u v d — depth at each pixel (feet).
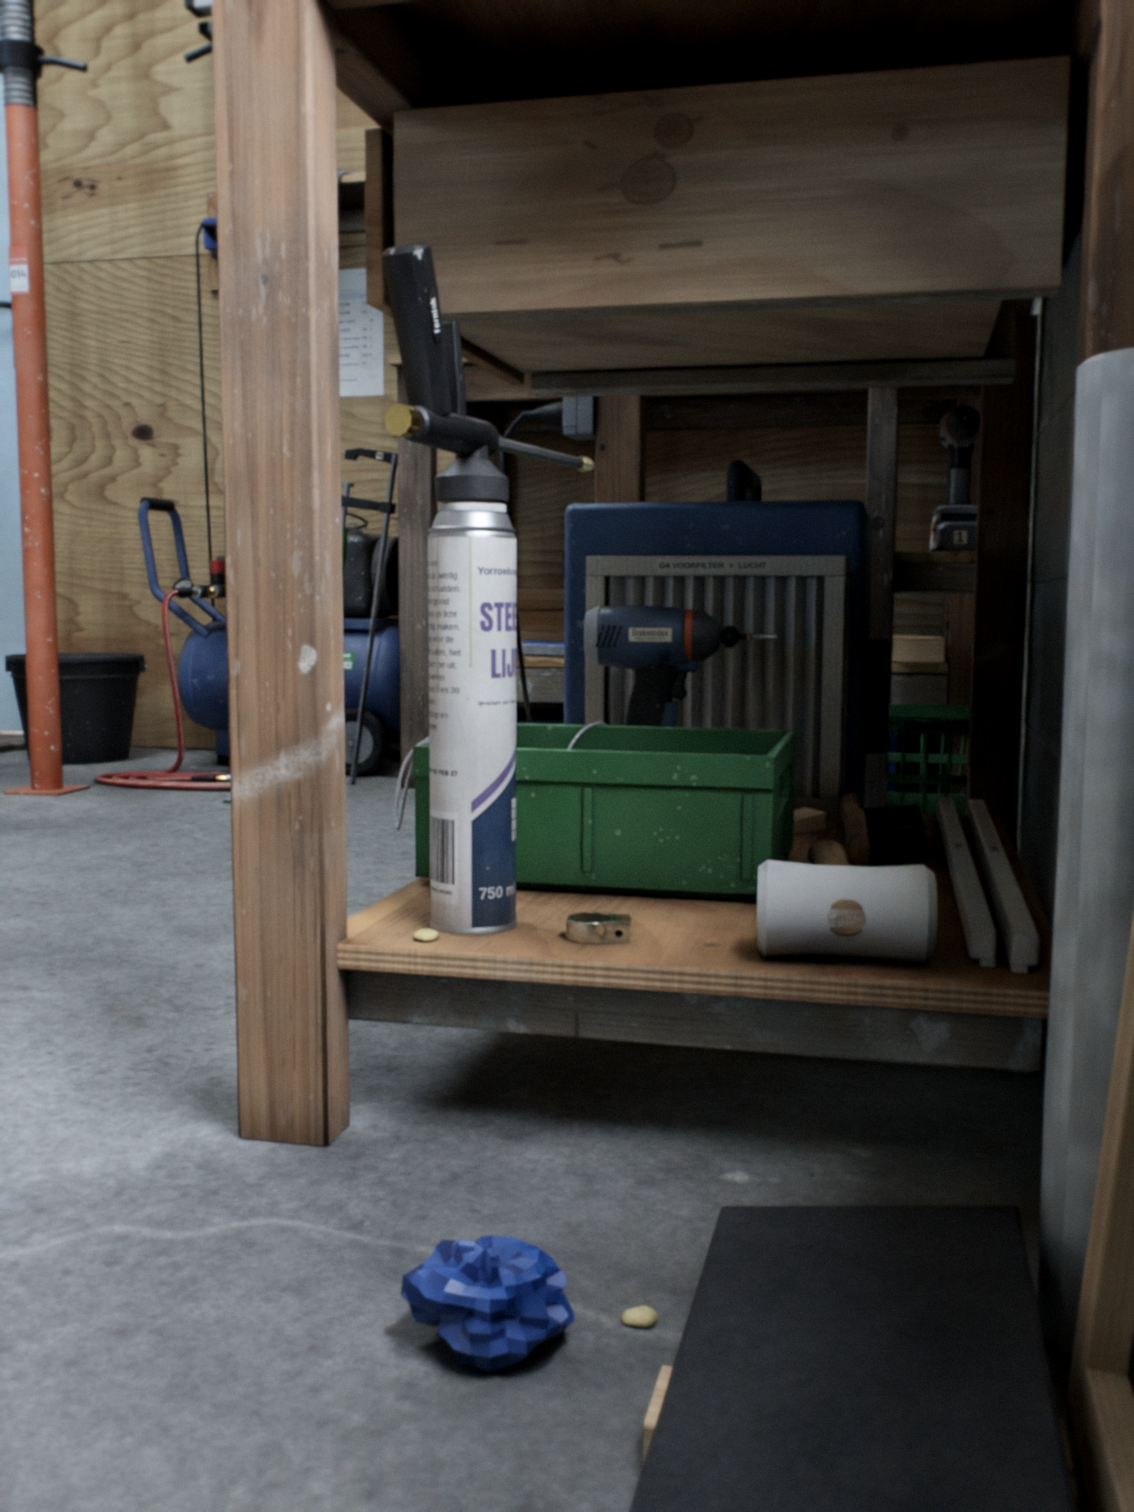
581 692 5.550
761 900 2.993
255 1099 3.197
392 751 10.716
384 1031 4.027
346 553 9.265
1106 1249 2.015
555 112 3.538
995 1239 2.297
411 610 9.114
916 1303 2.114
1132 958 2.038
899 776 7.179
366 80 3.429
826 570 4.986
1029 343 6.176
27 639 8.849
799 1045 3.037
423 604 9.091
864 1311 2.107
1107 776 2.166
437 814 3.285
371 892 5.946
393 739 10.718
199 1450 2.039
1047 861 5.339
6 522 11.911
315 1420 2.115
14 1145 3.174
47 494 8.781
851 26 3.644
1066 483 5.084
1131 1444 1.855
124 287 11.299
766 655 5.109
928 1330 2.033
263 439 3.018
